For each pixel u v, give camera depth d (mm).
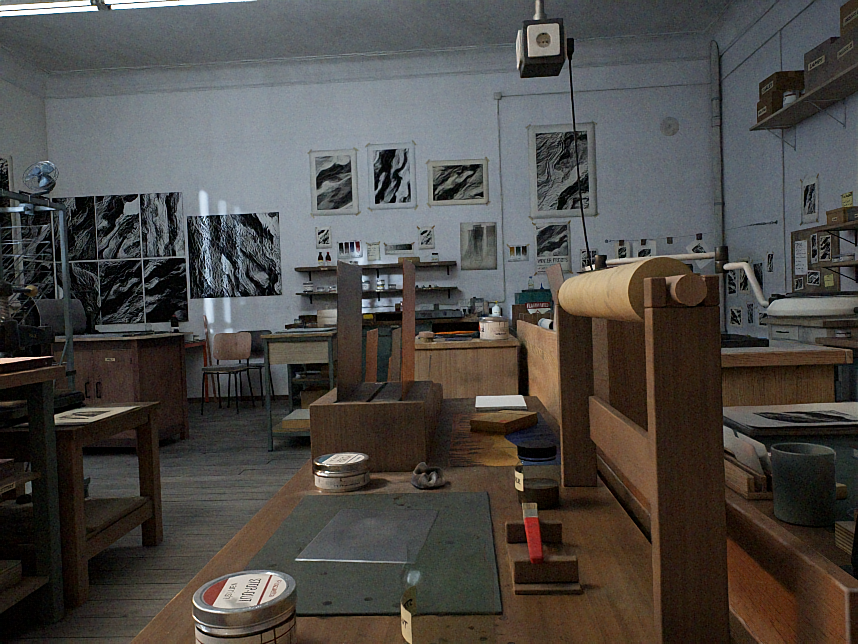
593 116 7602
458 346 2860
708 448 547
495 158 7687
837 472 1169
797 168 5838
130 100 7941
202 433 5939
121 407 2954
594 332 1452
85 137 7989
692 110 7531
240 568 811
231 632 556
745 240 6949
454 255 7751
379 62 7655
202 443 5486
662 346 547
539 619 653
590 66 7576
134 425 2963
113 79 7870
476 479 1173
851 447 1348
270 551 853
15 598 2186
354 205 7804
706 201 7551
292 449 5115
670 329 546
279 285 7887
